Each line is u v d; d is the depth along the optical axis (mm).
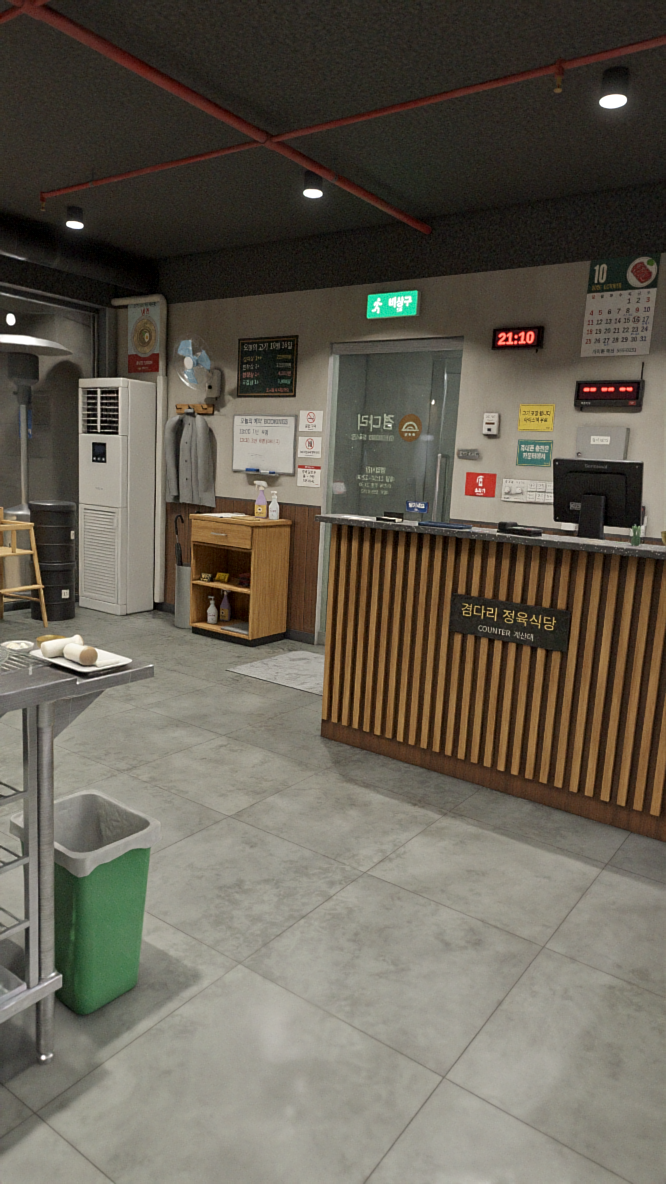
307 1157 1489
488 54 2846
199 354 5665
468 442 4725
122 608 6214
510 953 2145
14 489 7541
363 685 3562
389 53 2874
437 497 4864
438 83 3077
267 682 4594
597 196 4147
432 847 2714
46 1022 1659
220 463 5932
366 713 3542
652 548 2717
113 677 1688
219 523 5414
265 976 1995
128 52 2862
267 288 5493
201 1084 1646
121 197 4670
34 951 1609
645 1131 1592
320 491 5411
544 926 2281
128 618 6137
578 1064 1759
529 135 3506
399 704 3432
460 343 4710
